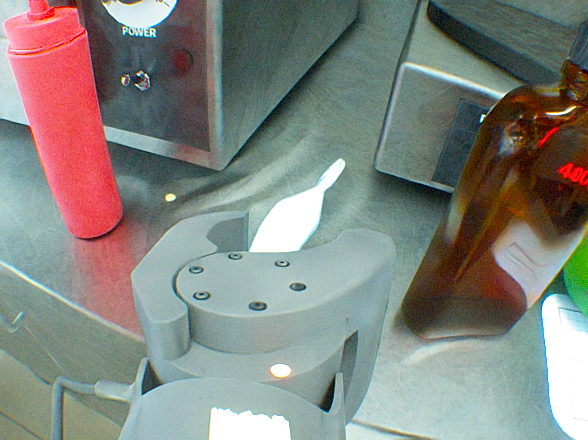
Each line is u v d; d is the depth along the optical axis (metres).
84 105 0.221
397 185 0.372
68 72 0.198
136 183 0.339
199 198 0.333
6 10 0.225
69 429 0.908
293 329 0.108
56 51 0.184
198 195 0.335
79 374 0.563
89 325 0.257
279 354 0.106
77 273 0.264
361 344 0.144
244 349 0.104
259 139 0.404
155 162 0.363
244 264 0.130
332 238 0.315
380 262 0.140
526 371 0.239
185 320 0.100
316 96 0.485
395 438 0.214
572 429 0.203
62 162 0.233
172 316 0.097
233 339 0.103
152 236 0.298
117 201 0.294
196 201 0.330
